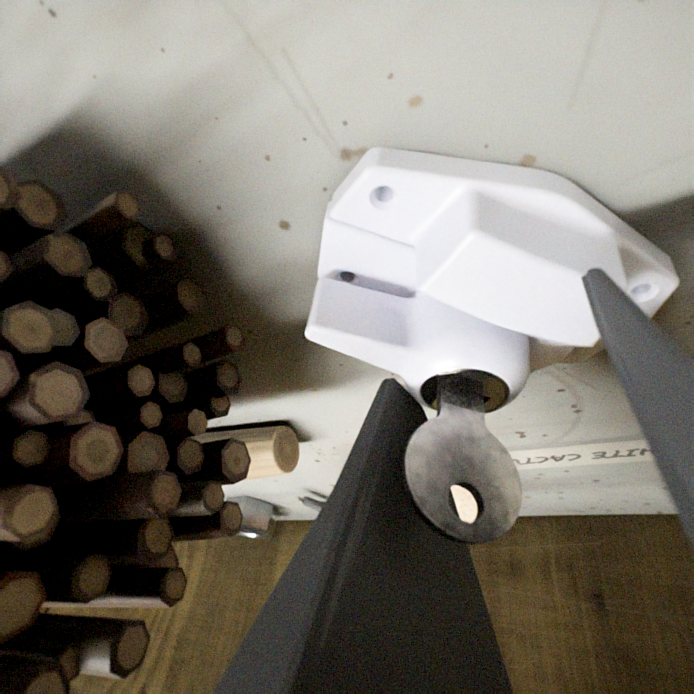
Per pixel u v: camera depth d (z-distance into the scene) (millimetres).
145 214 100
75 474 78
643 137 72
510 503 77
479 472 79
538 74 67
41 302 98
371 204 81
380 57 68
